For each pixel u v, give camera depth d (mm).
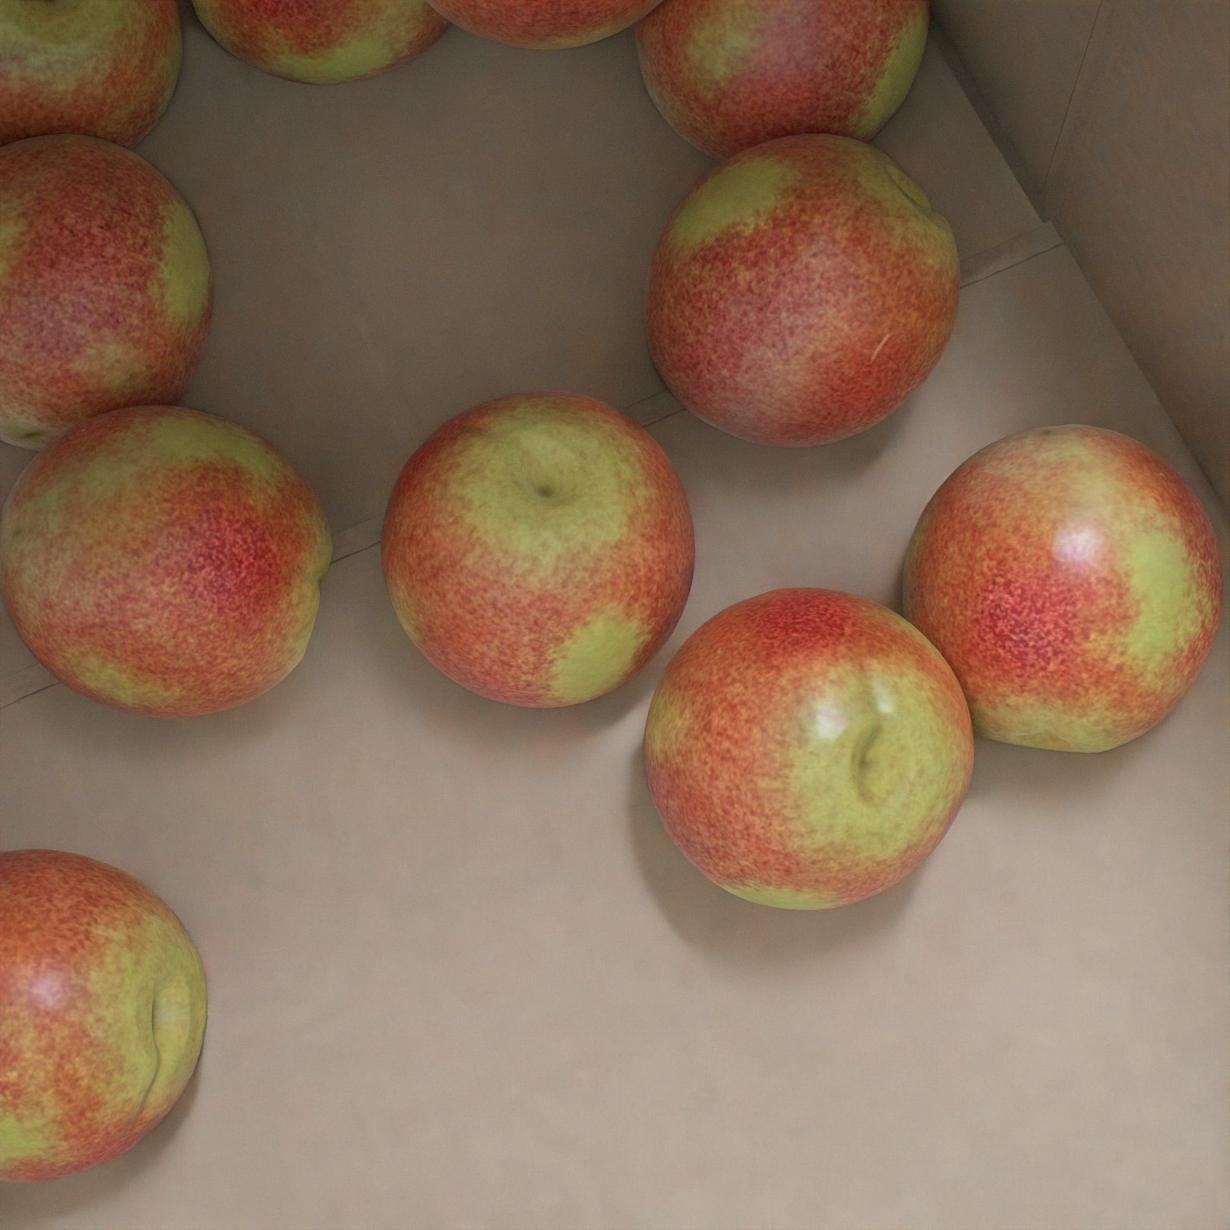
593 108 698
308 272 682
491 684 596
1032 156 678
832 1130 607
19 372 608
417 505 587
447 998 618
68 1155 560
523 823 632
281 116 697
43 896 559
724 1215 601
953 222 685
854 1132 607
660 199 688
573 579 576
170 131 696
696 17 634
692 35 636
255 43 659
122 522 579
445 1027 616
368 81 701
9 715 642
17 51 625
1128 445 596
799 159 612
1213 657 645
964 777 576
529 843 631
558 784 635
